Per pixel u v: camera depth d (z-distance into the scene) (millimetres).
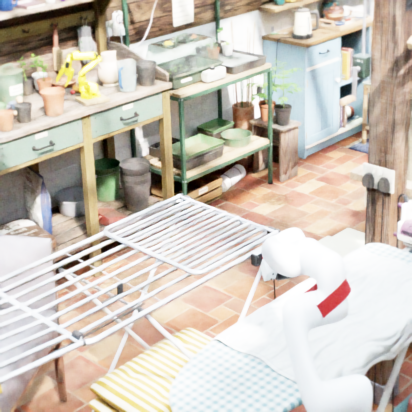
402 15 3249
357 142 6848
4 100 4782
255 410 2223
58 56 5149
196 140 5871
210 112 6315
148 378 3308
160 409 3137
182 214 3398
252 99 6021
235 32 6318
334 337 2513
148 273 5008
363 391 2081
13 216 5235
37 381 4089
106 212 5271
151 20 5380
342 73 6782
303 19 6331
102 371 4140
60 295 4821
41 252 3658
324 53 6398
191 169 5584
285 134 6079
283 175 6167
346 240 4048
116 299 2855
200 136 5889
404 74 3351
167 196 5281
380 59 3344
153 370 3354
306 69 6339
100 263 4996
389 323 2557
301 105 6448
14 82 4755
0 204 5148
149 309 2780
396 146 3427
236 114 6311
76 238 4974
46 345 2598
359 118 7095
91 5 5319
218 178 5914
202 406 2247
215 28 6156
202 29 6063
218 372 2383
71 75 4784
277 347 2477
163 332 2919
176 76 5343
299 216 5638
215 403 2256
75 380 4083
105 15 5413
